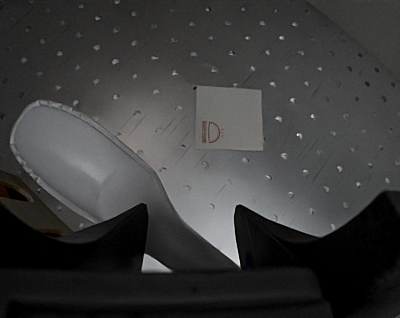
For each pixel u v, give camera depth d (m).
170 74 0.494
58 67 0.441
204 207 0.490
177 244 0.138
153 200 0.143
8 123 0.411
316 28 0.582
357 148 0.577
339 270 0.053
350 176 0.567
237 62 0.529
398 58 0.576
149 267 0.458
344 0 0.529
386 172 0.590
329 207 0.549
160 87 0.487
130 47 0.478
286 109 0.545
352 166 0.570
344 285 0.051
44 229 0.339
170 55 0.497
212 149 0.501
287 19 0.566
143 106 0.477
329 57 0.582
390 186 0.590
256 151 0.522
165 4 0.502
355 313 0.054
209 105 0.506
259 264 0.104
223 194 0.500
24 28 0.425
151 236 0.138
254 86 0.533
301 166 0.542
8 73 0.414
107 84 0.463
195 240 0.134
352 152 0.582
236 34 0.533
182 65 0.501
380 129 0.597
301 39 0.569
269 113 0.535
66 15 0.449
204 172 0.495
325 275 0.058
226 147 0.507
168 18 0.501
